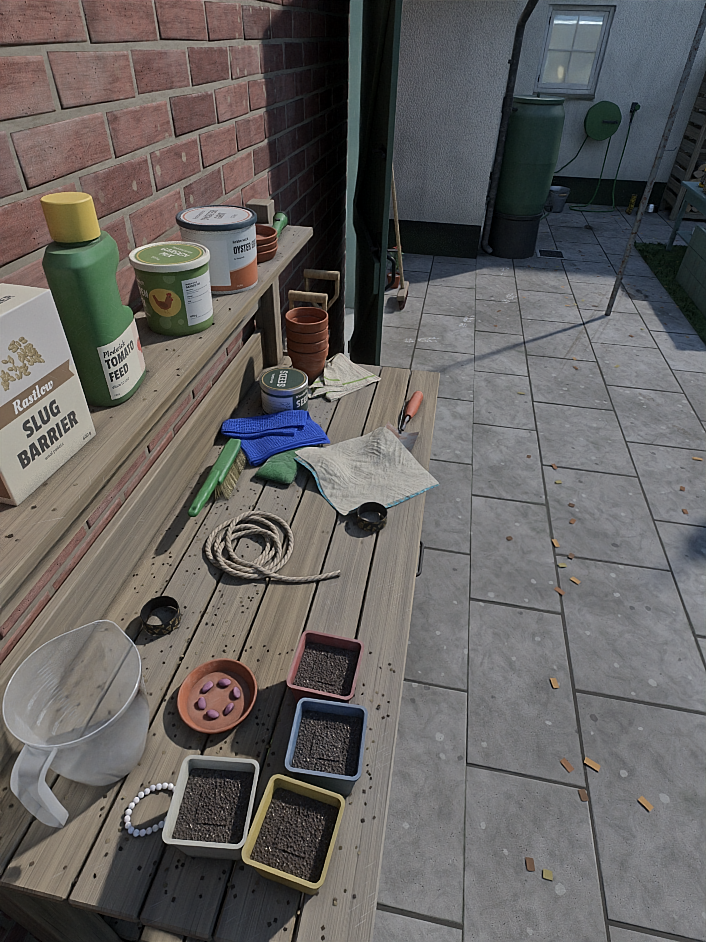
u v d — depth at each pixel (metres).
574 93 6.441
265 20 1.437
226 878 0.674
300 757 0.723
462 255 5.231
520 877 1.396
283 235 1.363
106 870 0.676
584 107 6.448
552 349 3.754
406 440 1.397
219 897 0.658
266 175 1.598
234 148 1.351
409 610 0.990
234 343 1.522
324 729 0.753
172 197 1.092
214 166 1.262
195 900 0.655
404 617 0.978
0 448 0.545
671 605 2.078
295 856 0.638
